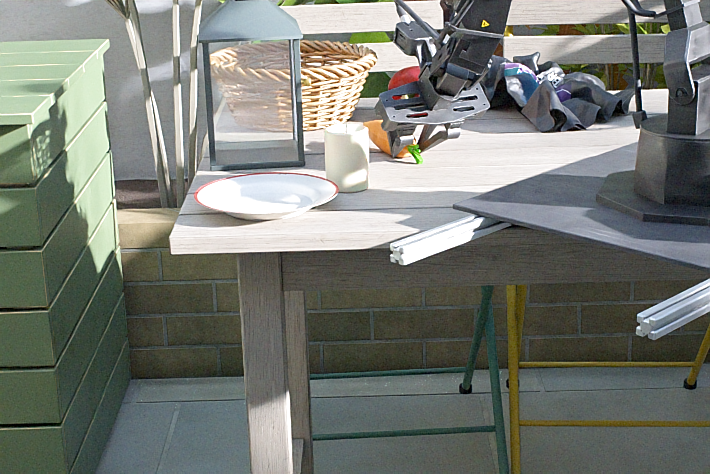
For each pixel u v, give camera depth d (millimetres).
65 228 2275
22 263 2112
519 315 2498
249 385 1583
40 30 3152
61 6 3134
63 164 2273
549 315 2866
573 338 2883
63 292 2246
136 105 3209
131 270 2832
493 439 2598
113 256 2712
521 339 2615
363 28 2521
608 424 2425
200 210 1566
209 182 1682
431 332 2878
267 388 1584
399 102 1652
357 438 2412
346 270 1550
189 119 2959
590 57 2545
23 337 2151
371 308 2860
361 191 1623
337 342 2885
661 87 2865
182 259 2825
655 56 2536
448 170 1703
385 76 2949
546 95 1877
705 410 2684
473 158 1755
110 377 2643
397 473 2471
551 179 1552
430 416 2695
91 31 3153
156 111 2957
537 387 2811
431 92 1652
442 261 1547
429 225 1485
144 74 2893
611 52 2539
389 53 2526
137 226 2801
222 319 2868
